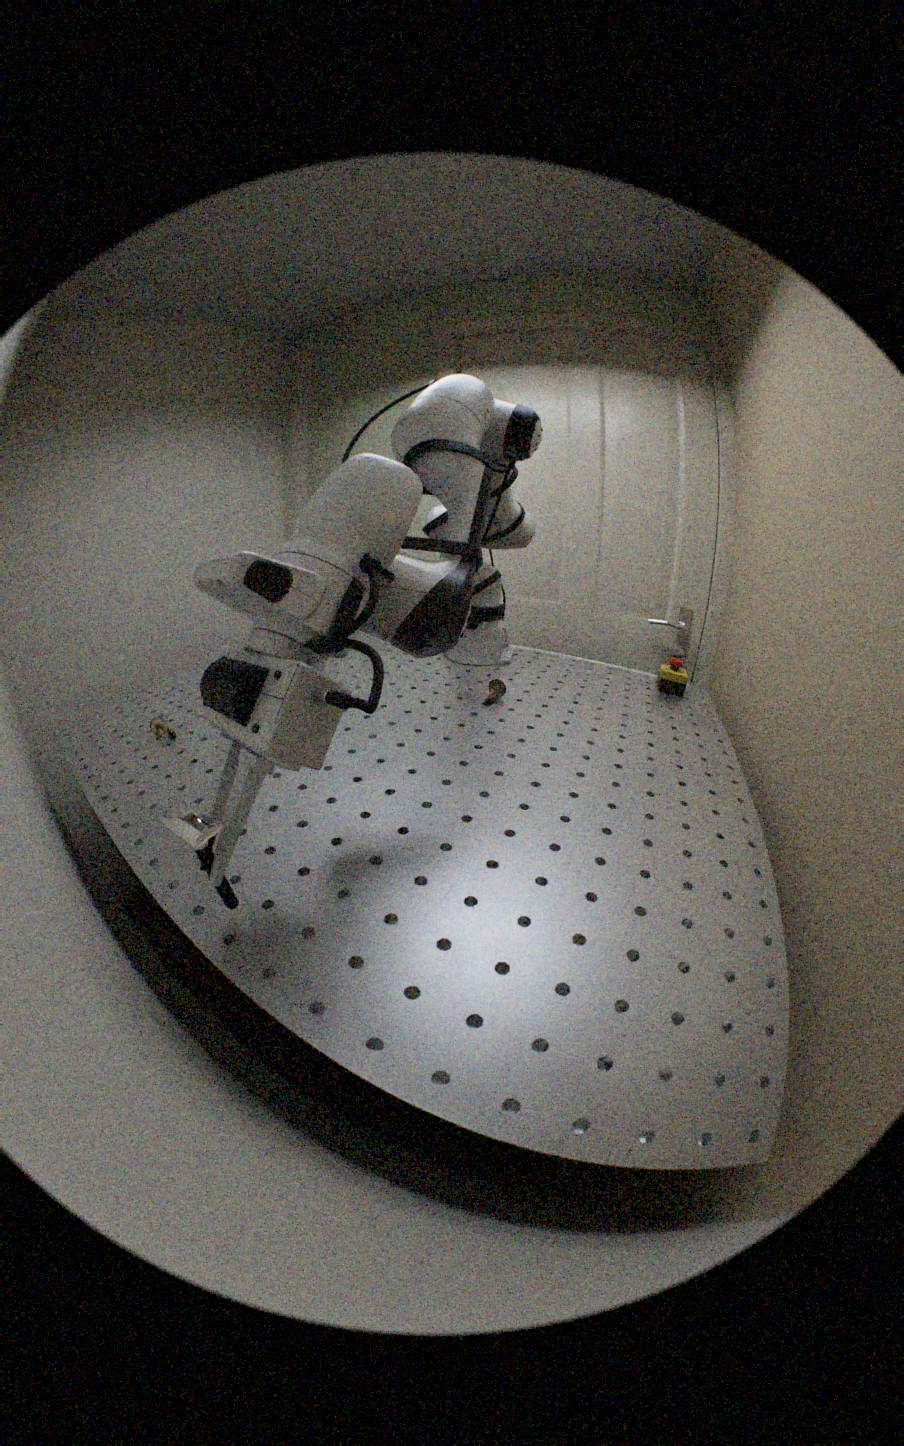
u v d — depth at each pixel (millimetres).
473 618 839
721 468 649
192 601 1177
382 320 767
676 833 378
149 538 915
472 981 245
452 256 406
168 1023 225
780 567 450
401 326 768
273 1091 319
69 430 422
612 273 345
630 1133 120
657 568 911
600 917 291
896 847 130
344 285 551
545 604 1134
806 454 246
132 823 369
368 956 263
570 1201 259
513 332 669
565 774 489
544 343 660
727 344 331
